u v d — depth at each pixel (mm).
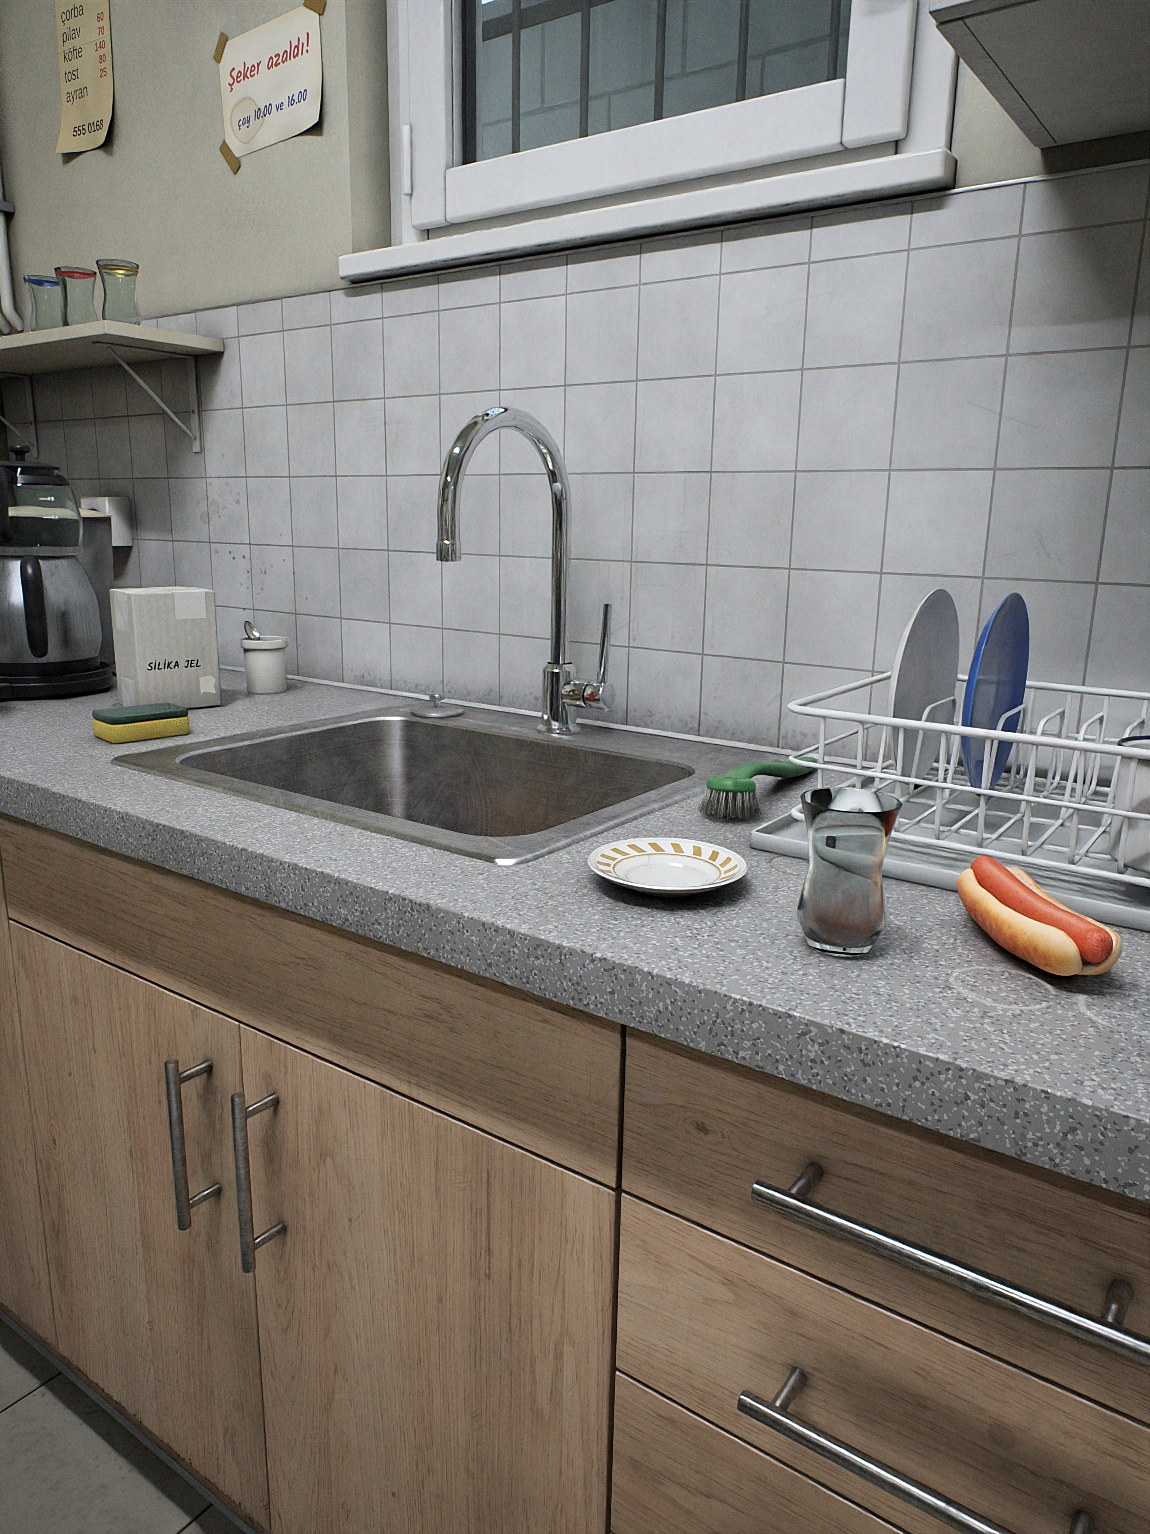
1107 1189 477
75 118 1706
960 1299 572
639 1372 722
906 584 1055
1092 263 912
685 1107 658
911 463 1031
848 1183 600
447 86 1334
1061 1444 553
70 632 1427
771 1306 647
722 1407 685
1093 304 917
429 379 1365
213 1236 1022
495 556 1354
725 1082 637
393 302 1377
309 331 1475
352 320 1424
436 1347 849
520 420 1098
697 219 1095
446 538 1042
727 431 1137
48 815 979
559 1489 793
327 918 767
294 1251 944
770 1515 677
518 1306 782
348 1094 856
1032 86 790
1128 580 940
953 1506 553
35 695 1407
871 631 1085
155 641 1318
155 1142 1054
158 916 975
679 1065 654
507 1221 772
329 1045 859
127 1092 1069
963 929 673
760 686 1169
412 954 780
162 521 1752
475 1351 821
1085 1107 475
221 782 994
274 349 1522
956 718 1051
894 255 1005
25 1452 1324
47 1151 1203
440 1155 803
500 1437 822
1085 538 954
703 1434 698
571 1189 728
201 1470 1125
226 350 1583
